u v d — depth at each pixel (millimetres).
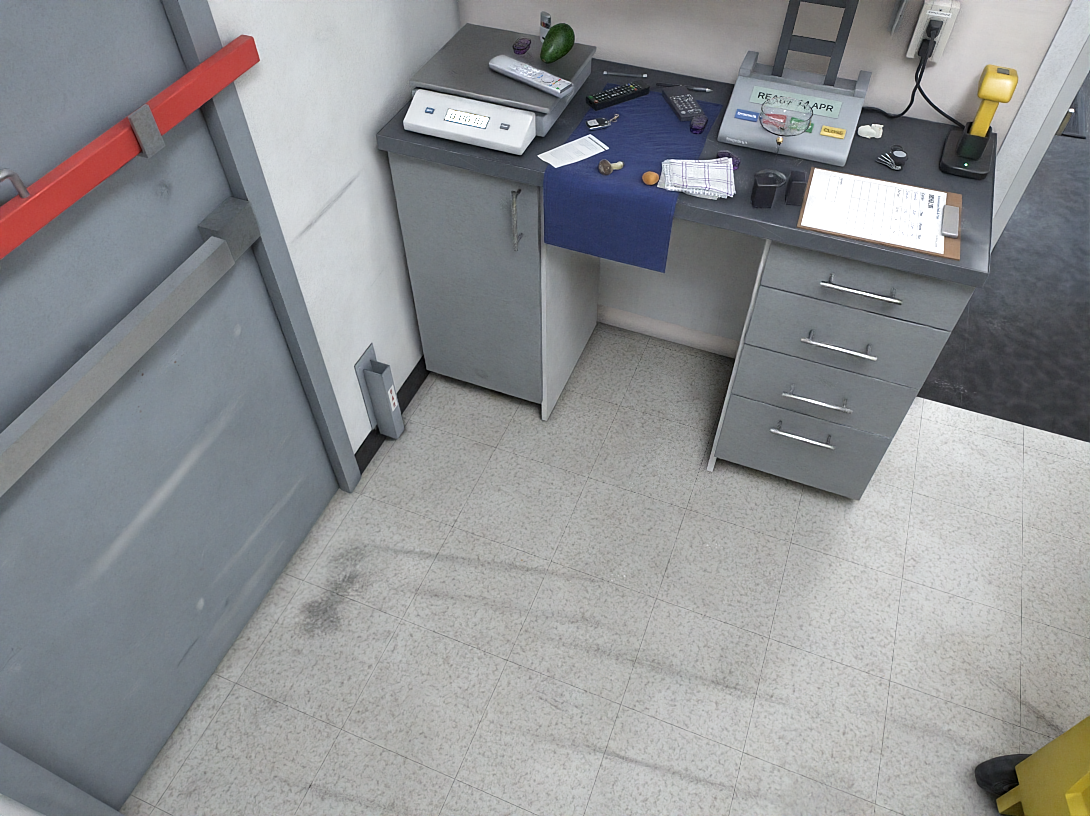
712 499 2321
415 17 1943
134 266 1372
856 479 2138
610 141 1827
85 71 1179
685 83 2001
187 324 1537
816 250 1633
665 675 1983
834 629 2060
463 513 2291
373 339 2215
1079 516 2280
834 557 2196
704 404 2556
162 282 1398
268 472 1956
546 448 2443
